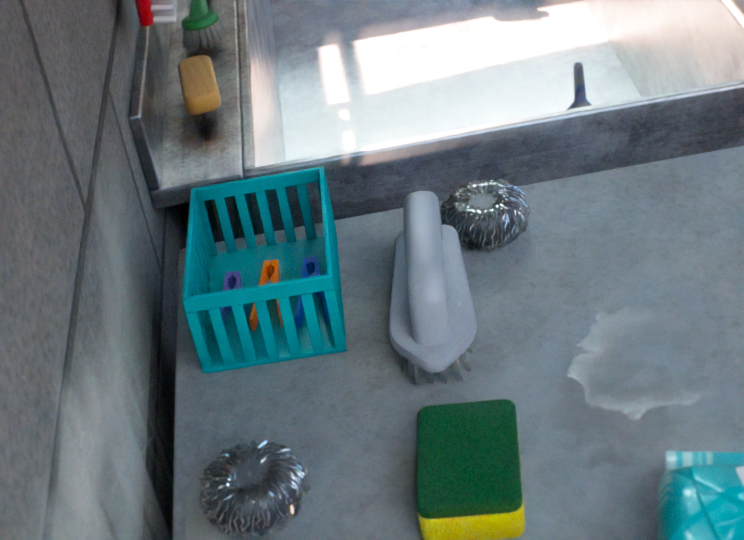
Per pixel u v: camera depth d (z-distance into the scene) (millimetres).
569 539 772
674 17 1512
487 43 1961
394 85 1897
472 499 768
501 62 1905
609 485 802
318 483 844
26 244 711
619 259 987
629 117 1179
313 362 945
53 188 800
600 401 865
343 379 924
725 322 908
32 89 786
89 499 742
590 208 1047
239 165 1188
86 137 931
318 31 2085
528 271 993
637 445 826
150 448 964
